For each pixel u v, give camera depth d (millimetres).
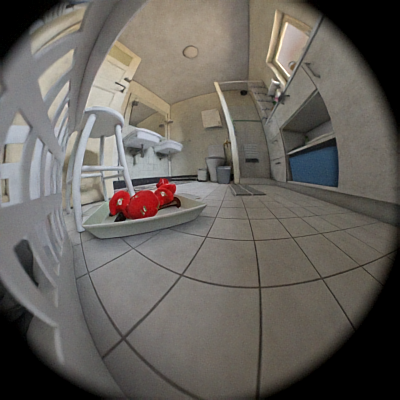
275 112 407
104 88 270
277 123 459
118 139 336
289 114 239
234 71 757
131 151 1555
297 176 363
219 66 731
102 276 56
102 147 380
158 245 158
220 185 1128
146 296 51
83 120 160
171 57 572
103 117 217
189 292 61
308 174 230
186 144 2456
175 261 118
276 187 699
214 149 1967
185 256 129
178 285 72
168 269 102
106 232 138
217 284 68
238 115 1626
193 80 1307
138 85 1183
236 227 197
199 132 2229
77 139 201
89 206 369
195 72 1019
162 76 1104
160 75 1059
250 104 1352
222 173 1254
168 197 344
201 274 89
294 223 115
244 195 514
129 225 160
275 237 111
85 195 382
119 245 138
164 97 1991
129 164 1567
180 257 127
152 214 199
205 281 76
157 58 550
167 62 694
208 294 55
